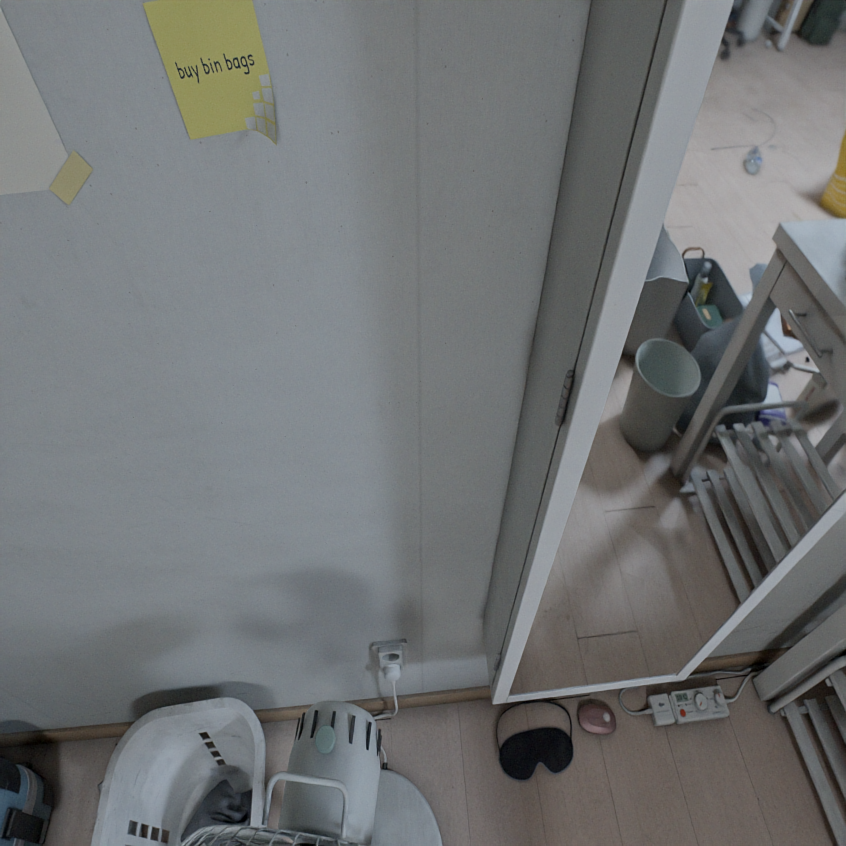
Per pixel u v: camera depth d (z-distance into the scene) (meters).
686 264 0.340
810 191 0.312
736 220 0.321
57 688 1.045
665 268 0.340
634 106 0.293
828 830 1.135
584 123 0.369
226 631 0.933
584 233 0.381
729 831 1.138
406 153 0.403
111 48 0.337
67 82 0.348
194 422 0.575
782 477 0.525
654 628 0.769
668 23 0.252
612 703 1.291
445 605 0.941
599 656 0.826
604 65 0.329
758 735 1.246
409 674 1.161
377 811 1.132
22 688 1.030
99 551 0.727
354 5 0.335
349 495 0.692
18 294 0.450
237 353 0.517
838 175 0.306
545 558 0.585
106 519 0.679
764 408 0.448
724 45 0.254
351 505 0.707
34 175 0.384
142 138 0.376
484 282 0.489
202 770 1.175
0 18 0.319
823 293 0.367
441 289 0.490
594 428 0.441
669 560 0.624
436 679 1.199
